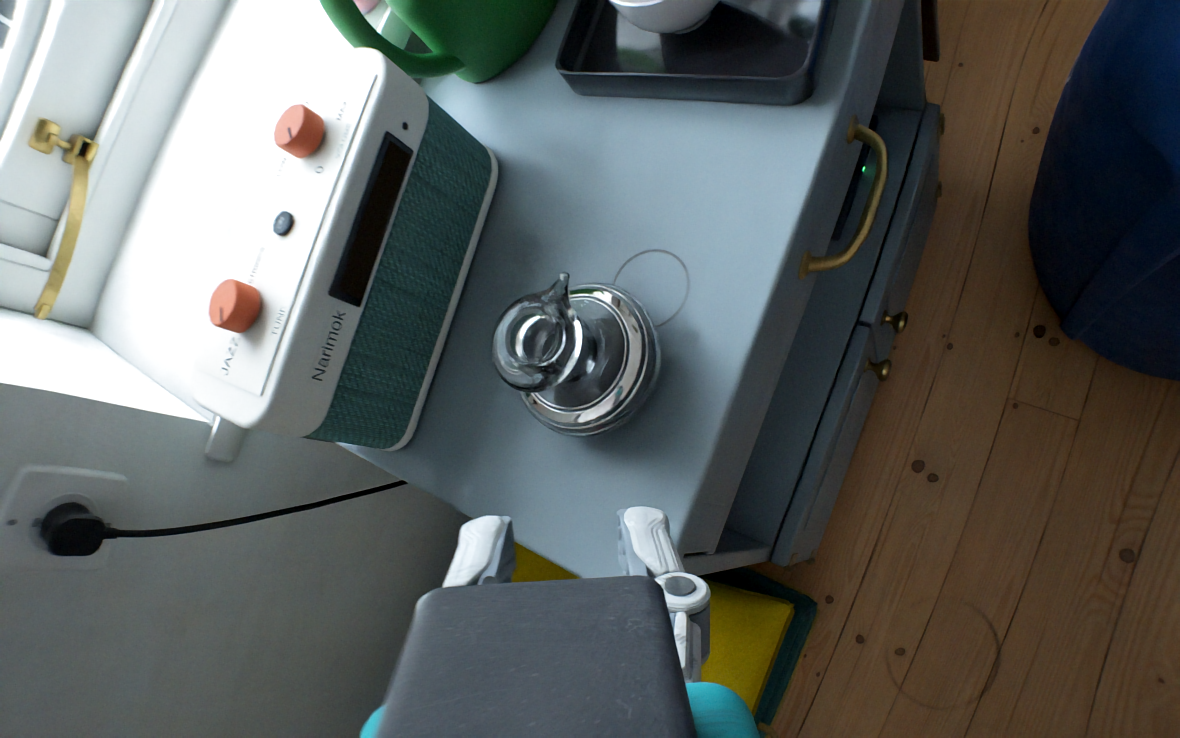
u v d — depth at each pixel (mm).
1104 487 883
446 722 61
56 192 644
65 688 485
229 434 539
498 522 166
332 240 388
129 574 504
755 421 498
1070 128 660
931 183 839
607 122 474
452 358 495
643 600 77
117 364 593
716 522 491
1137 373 893
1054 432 931
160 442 501
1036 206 883
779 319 455
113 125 648
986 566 940
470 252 494
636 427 413
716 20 442
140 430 484
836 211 521
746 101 422
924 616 966
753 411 472
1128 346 815
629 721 60
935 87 1120
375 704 842
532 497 437
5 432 402
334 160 394
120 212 684
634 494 404
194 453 530
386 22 545
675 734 58
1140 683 831
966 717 903
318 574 690
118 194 676
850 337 762
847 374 746
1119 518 868
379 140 399
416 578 836
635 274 437
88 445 450
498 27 492
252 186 581
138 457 488
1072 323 865
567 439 434
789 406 766
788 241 393
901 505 1018
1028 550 915
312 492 651
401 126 411
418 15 464
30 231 636
